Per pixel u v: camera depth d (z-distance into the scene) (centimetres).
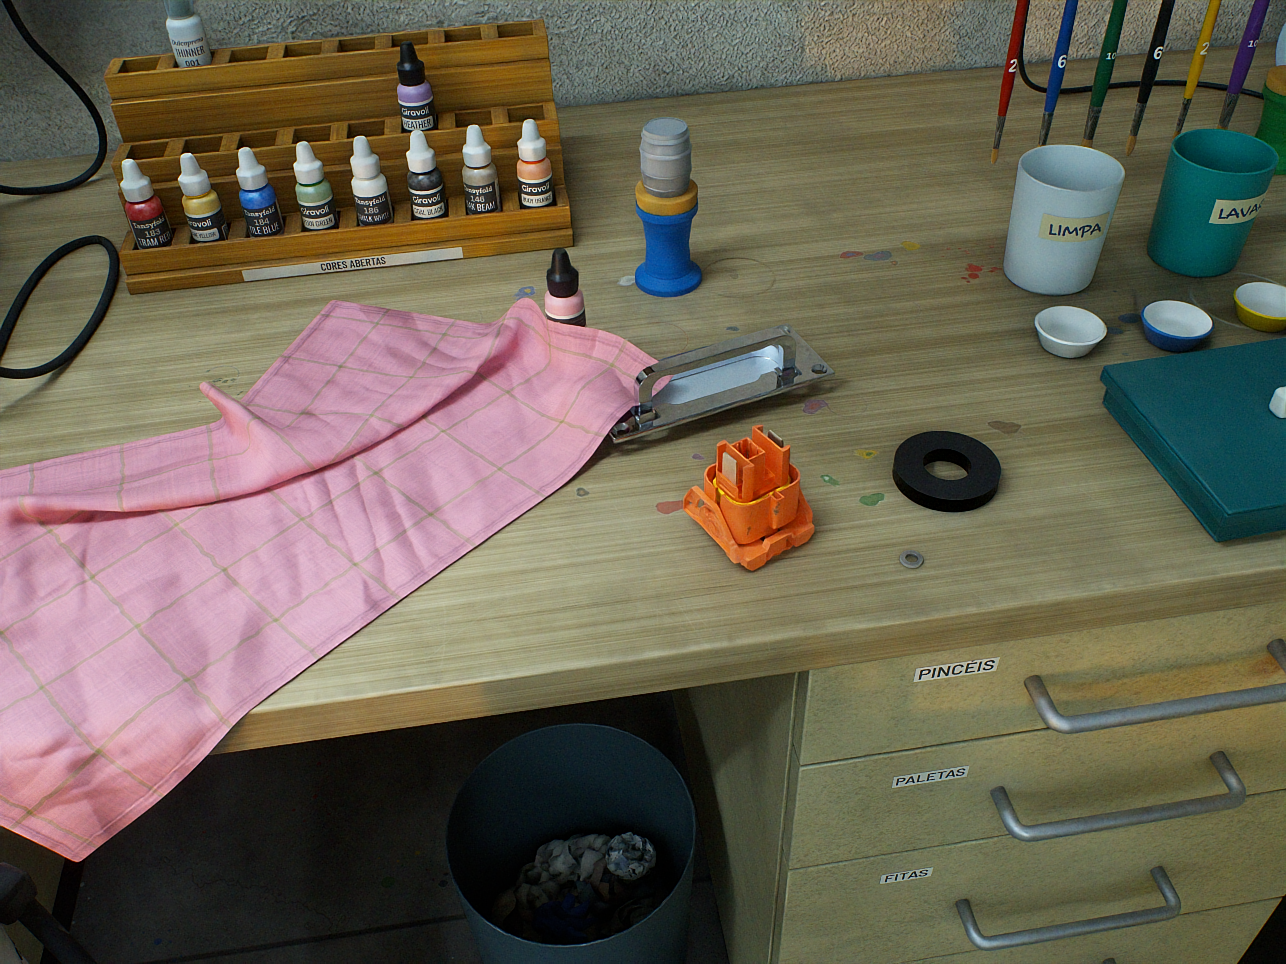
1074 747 71.1
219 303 81.9
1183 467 62.3
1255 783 77.8
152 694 55.4
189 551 63.0
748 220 88.2
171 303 82.1
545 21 100.0
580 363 73.0
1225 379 67.2
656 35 102.3
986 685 65.2
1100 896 85.7
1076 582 59.4
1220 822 80.8
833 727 65.7
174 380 75.2
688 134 74.5
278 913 128.0
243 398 73.2
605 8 100.1
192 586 61.0
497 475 66.8
